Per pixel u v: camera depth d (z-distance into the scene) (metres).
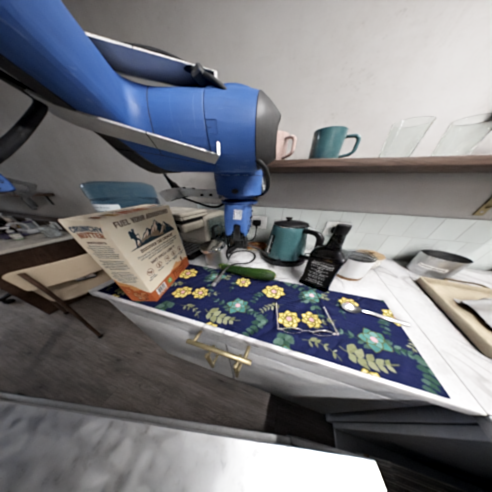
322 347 0.272
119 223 0.254
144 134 0.121
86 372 0.776
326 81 0.381
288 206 0.613
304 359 0.257
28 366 0.796
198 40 0.401
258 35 0.367
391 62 0.337
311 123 0.438
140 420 0.555
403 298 0.398
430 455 0.377
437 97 0.348
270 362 0.372
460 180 0.423
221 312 0.342
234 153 0.151
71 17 0.079
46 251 1.014
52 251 1.039
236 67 0.411
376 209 0.528
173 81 0.132
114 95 0.108
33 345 0.898
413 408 0.313
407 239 0.551
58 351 0.869
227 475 0.218
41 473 0.216
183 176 0.666
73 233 0.236
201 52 0.413
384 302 0.382
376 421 0.392
